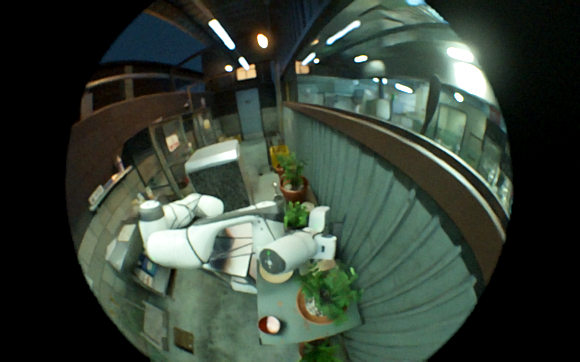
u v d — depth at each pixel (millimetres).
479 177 64
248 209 350
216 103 4251
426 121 258
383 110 459
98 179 405
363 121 392
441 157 161
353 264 573
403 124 5048
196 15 480
